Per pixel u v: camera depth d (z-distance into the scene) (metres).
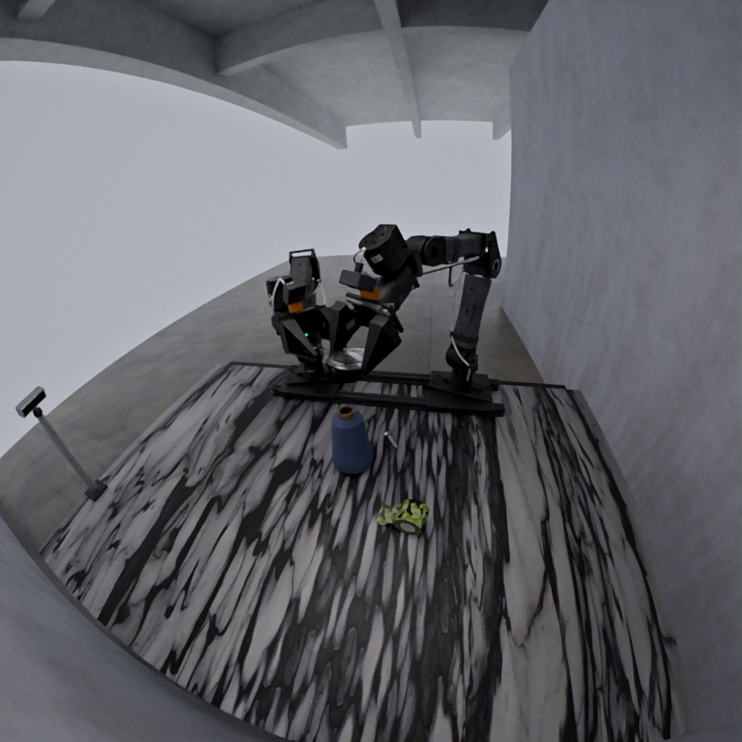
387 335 0.463
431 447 0.723
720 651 0.231
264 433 0.797
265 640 0.348
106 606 0.334
